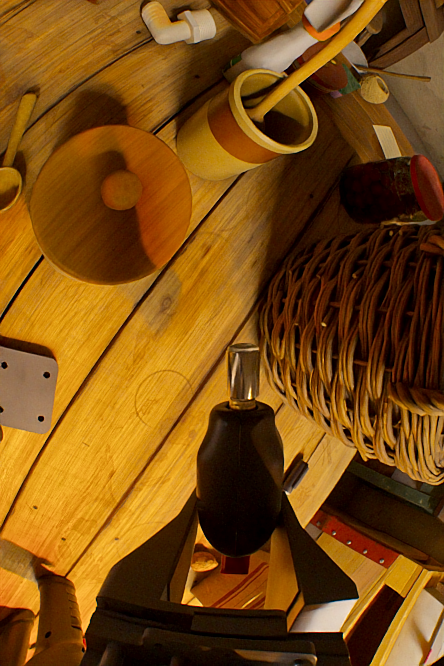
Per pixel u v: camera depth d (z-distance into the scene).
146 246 0.208
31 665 0.188
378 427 0.233
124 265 0.203
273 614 0.072
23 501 0.272
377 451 0.240
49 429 0.274
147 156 0.199
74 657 0.201
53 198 0.176
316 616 0.076
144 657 0.063
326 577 0.088
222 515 0.126
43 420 0.271
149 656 0.062
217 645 0.060
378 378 0.215
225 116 0.222
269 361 0.358
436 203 0.325
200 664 0.061
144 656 0.063
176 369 0.337
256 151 0.239
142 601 0.074
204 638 0.062
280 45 0.238
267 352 0.386
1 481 0.259
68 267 0.188
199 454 0.131
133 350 0.314
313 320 0.285
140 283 0.310
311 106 0.232
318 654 0.062
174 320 0.330
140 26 0.256
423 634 0.675
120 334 0.307
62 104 0.243
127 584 0.081
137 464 0.329
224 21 0.300
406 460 0.207
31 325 0.267
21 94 0.219
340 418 0.262
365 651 1.118
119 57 0.260
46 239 0.179
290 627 0.078
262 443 0.125
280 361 0.330
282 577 0.107
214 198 0.332
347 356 0.240
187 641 0.060
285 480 0.422
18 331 0.262
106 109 0.266
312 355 0.297
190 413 0.350
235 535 0.125
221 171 0.292
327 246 0.334
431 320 0.186
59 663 0.193
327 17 0.174
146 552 0.101
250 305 0.367
